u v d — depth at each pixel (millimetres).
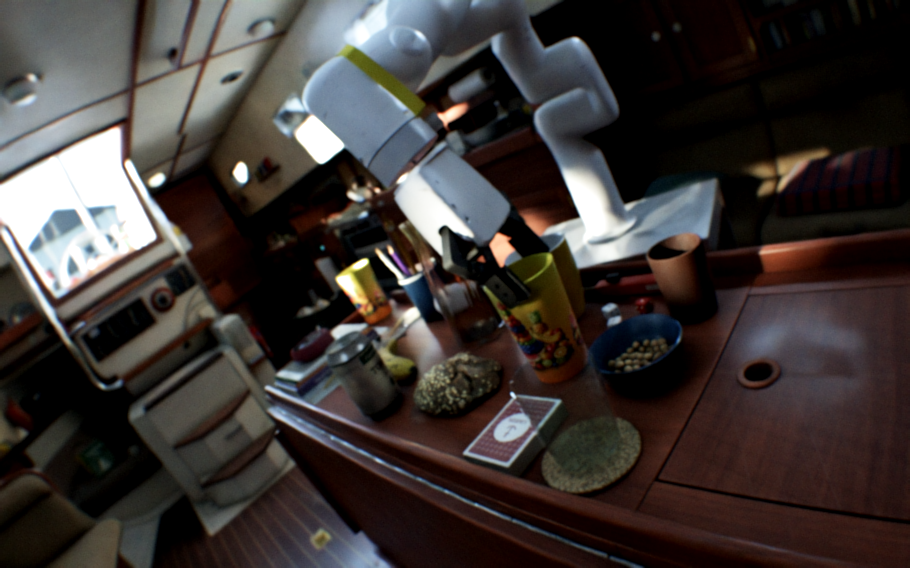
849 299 381
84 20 1163
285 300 4627
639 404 422
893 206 988
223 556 1787
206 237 4246
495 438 452
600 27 1723
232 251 4397
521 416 464
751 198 1465
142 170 3131
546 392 515
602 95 866
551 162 1637
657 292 581
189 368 2628
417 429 574
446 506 450
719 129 1640
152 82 1914
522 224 532
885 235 382
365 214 2555
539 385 534
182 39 1591
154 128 2498
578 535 332
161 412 2219
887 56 1095
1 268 2222
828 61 1245
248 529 1907
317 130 2817
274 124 3048
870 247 396
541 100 900
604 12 1676
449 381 565
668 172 1823
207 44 1902
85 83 1518
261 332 4508
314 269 3782
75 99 1574
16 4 889
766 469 288
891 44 1086
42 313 2327
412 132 448
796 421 307
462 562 545
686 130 1708
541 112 950
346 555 1499
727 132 1611
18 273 2248
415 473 514
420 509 516
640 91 1771
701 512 288
